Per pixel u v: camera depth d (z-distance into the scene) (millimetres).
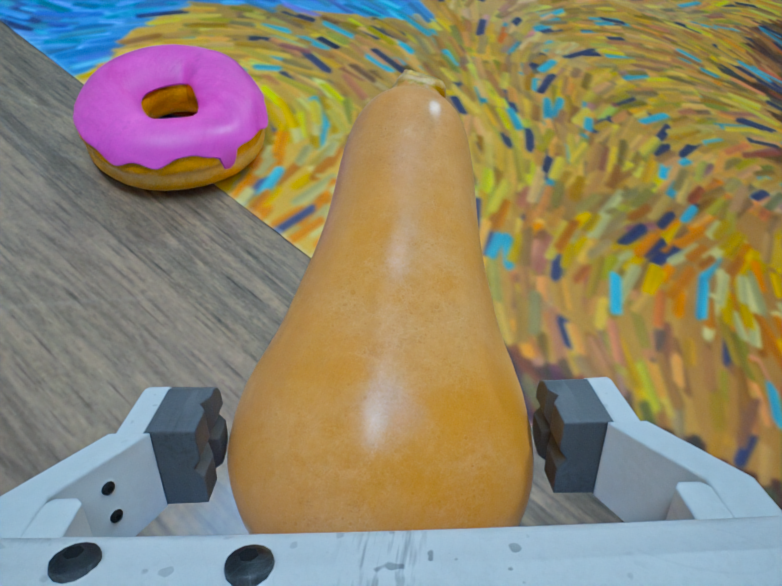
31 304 244
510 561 63
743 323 297
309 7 428
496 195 329
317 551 65
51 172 291
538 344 269
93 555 63
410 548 66
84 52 355
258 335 251
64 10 381
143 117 272
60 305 245
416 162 121
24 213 273
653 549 65
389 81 384
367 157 124
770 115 434
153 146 262
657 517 96
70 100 327
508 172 343
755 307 306
